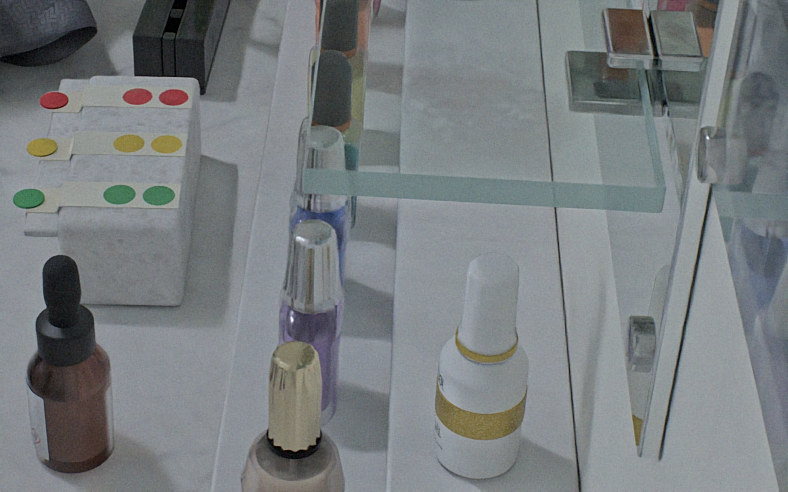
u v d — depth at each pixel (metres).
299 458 0.570
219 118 0.857
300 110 0.809
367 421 0.634
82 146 0.753
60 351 0.620
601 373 0.525
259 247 0.721
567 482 0.561
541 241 0.668
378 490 0.605
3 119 0.854
